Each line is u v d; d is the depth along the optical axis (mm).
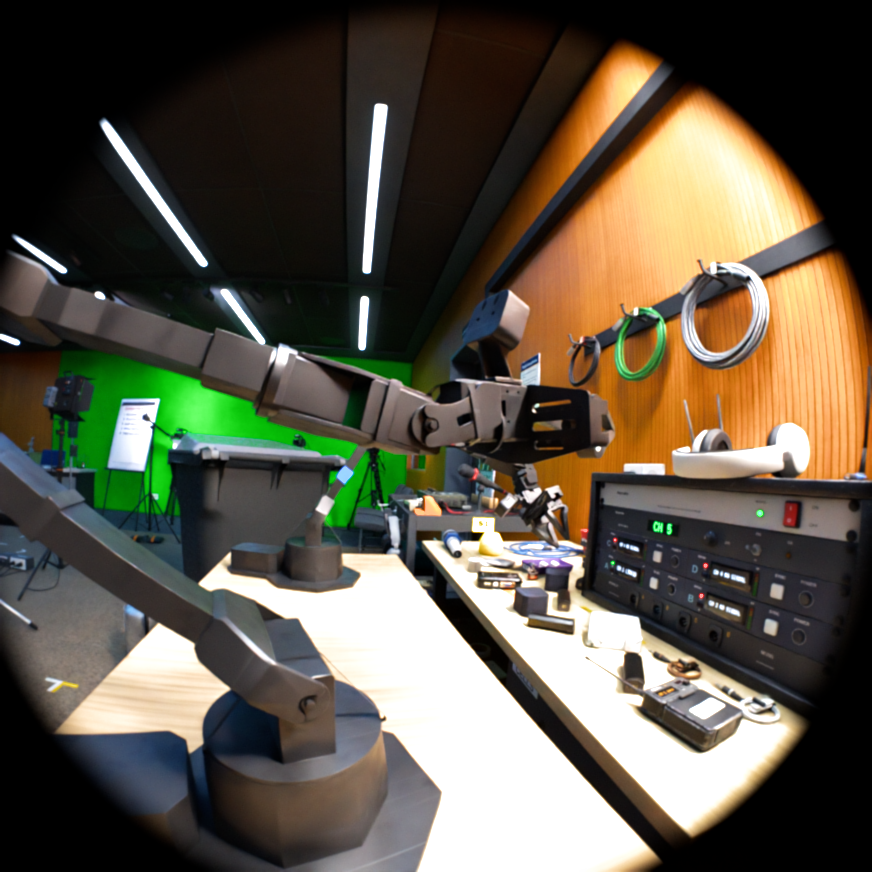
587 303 1328
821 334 498
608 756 275
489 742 312
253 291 3260
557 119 1424
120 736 193
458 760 287
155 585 171
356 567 934
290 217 2403
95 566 155
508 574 814
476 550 1174
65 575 2326
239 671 171
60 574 2319
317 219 2444
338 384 229
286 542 788
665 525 541
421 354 5444
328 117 1516
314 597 693
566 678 415
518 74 1219
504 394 296
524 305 296
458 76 1263
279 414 216
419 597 741
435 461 4025
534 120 1454
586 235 1310
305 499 2000
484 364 301
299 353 218
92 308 150
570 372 1375
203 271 3082
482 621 647
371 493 5660
